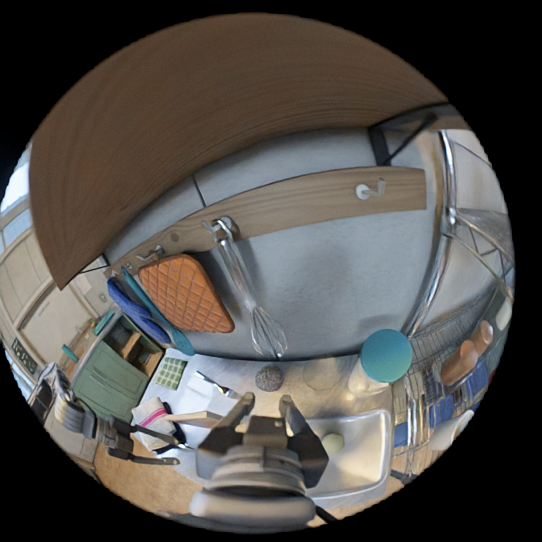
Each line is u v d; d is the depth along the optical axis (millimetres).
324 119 80
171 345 589
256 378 349
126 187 86
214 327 285
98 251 252
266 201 164
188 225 201
